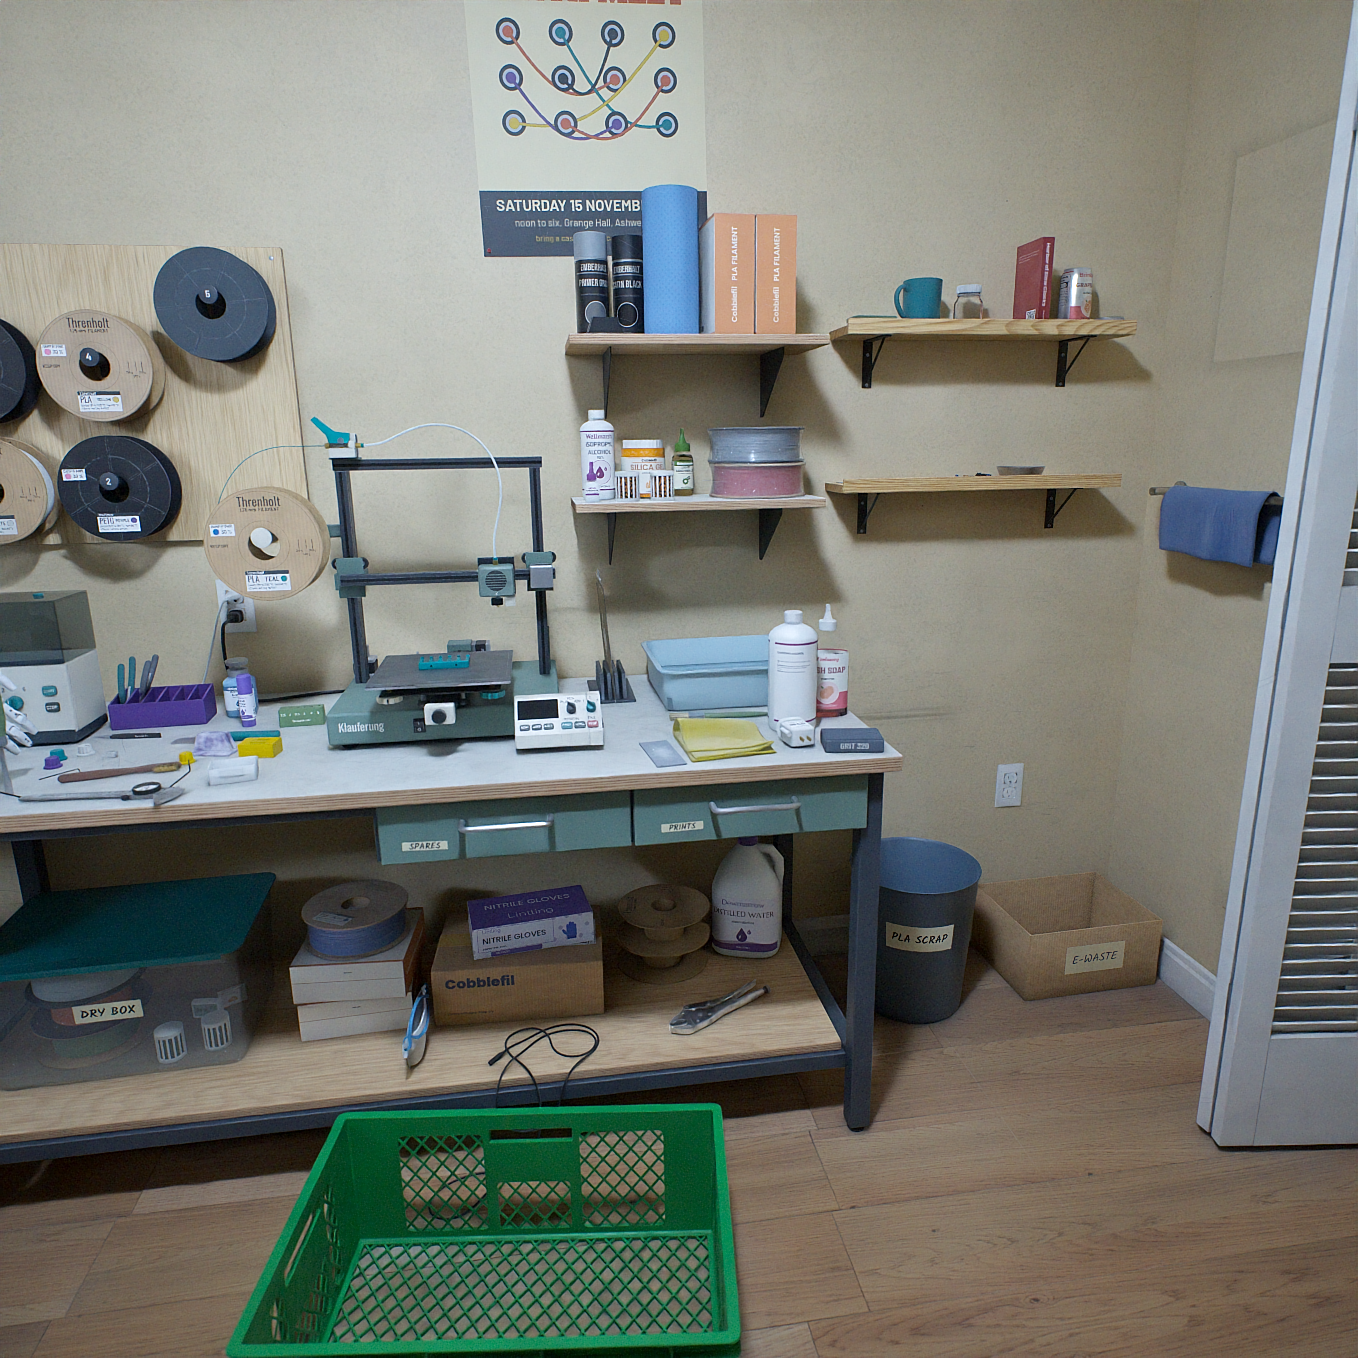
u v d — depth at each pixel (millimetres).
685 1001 1891
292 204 1807
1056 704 2318
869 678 2225
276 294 1825
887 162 1956
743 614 2140
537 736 1575
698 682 1809
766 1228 1552
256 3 1721
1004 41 1935
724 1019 1831
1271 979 1611
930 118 1948
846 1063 1753
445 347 1909
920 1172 1665
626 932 2023
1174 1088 1869
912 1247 1512
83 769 1544
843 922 2361
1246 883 1605
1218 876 2051
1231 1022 1649
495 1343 1103
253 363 1847
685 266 1755
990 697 2286
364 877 2150
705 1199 1524
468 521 1998
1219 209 1950
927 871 2249
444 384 1926
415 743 1654
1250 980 1611
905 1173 1663
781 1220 1567
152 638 1956
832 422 2067
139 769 1519
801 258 1975
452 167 1834
